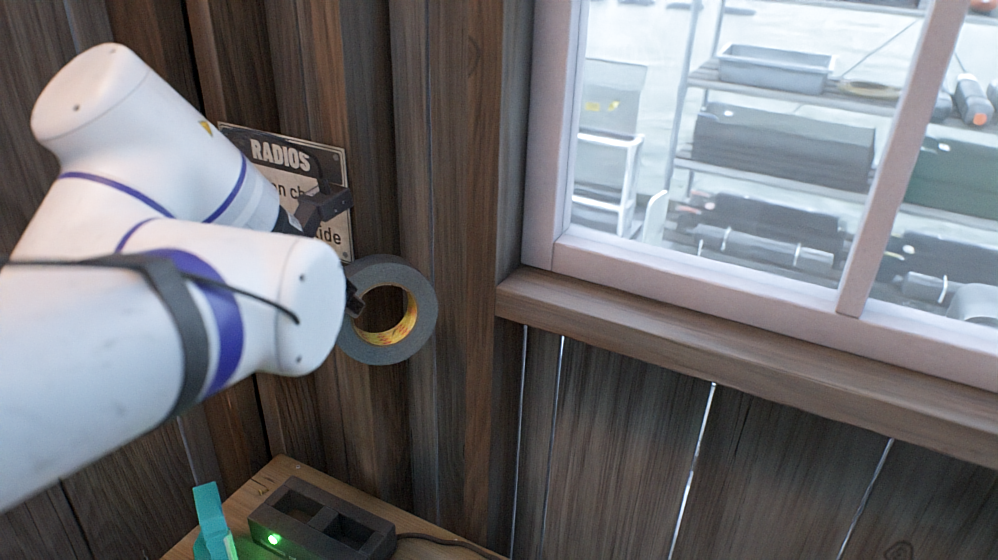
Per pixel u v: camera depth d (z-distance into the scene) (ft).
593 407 2.880
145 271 1.129
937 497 2.323
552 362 2.875
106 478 3.155
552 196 2.417
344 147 2.499
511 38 2.063
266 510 3.109
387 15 2.479
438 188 2.747
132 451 3.254
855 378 2.048
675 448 2.771
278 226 2.138
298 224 2.248
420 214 2.853
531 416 3.078
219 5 2.547
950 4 1.637
